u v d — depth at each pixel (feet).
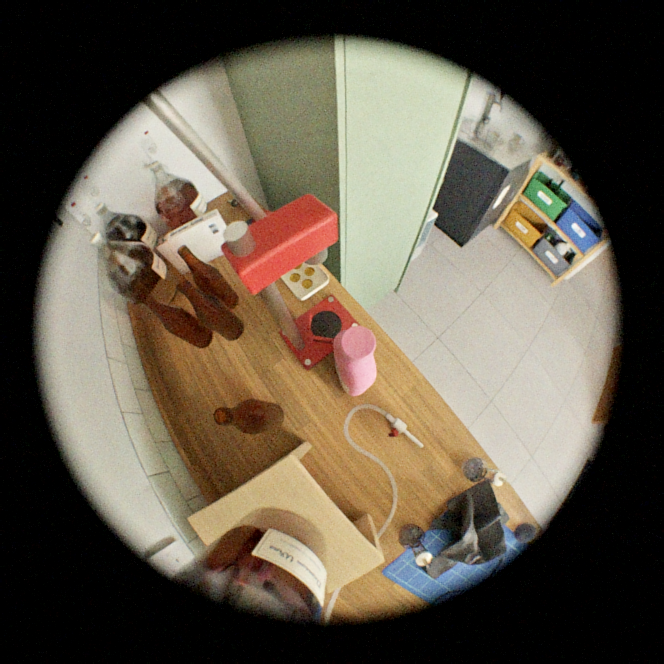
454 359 4.769
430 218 4.327
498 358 4.689
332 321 1.972
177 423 1.698
